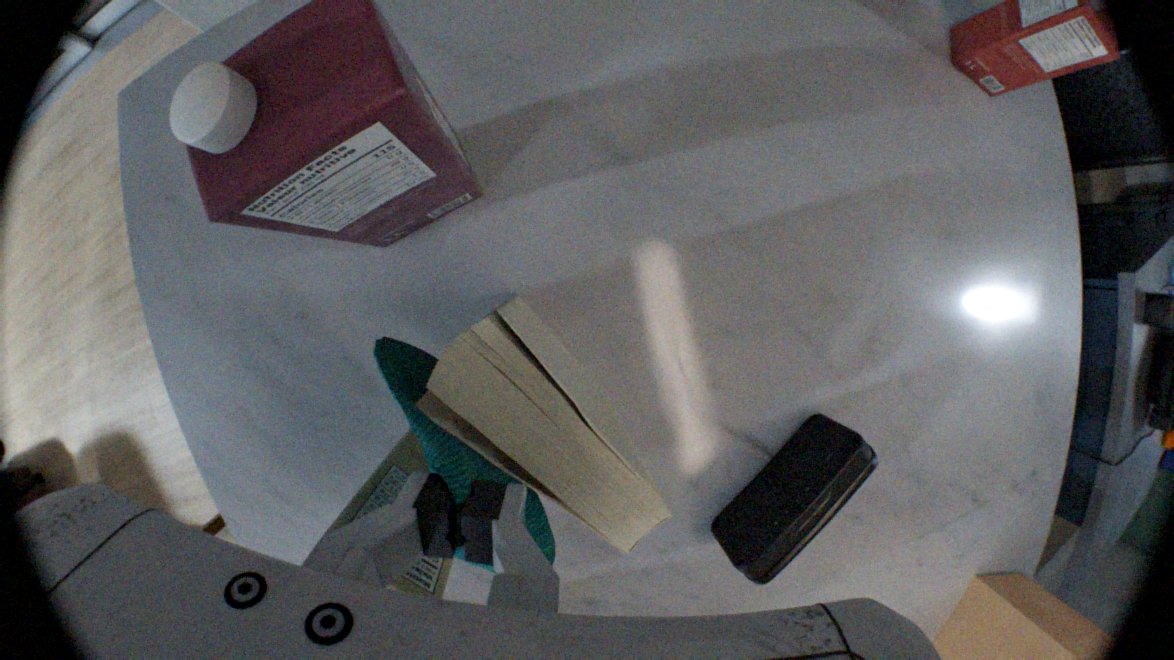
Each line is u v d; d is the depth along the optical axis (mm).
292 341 295
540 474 150
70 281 889
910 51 323
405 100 119
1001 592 419
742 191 323
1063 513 576
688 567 374
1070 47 197
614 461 153
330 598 52
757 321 342
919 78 329
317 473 313
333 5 104
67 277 883
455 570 343
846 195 336
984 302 381
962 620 455
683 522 364
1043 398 434
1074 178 1426
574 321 322
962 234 363
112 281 935
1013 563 501
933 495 414
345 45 107
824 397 363
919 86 330
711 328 337
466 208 299
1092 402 504
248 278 281
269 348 292
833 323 353
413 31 269
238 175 109
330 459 313
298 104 109
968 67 320
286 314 291
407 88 115
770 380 352
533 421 146
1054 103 364
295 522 317
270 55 103
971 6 324
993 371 401
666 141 310
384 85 112
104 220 894
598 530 157
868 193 339
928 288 364
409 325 306
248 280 281
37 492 860
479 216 301
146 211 253
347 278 294
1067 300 416
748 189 324
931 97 334
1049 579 1865
